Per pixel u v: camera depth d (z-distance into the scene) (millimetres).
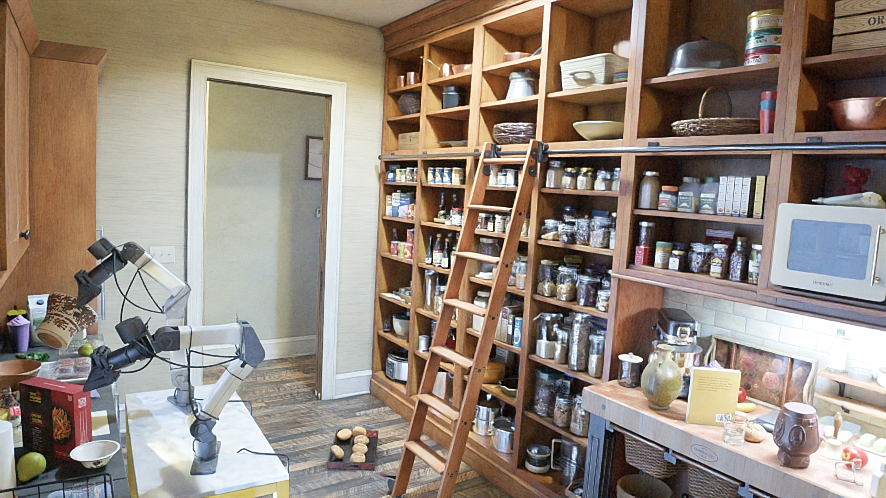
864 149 1703
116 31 3422
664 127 2647
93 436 1734
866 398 2062
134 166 3576
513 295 3698
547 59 2978
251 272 5295
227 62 3824
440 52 4051
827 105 1949
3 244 1771
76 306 1826
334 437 3749
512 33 3581
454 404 3733
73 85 2656
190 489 1492
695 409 2131
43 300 2585
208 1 3704
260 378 4924
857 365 2089
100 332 3571
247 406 4293
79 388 1586
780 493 1782
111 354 1502
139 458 1634
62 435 1567
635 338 2737
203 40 3719
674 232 2759
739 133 2210
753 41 2140
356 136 4436
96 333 2841
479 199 3195
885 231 1645
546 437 3342
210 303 5113
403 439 3904
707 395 2119
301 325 5641
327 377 4519
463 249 3173
